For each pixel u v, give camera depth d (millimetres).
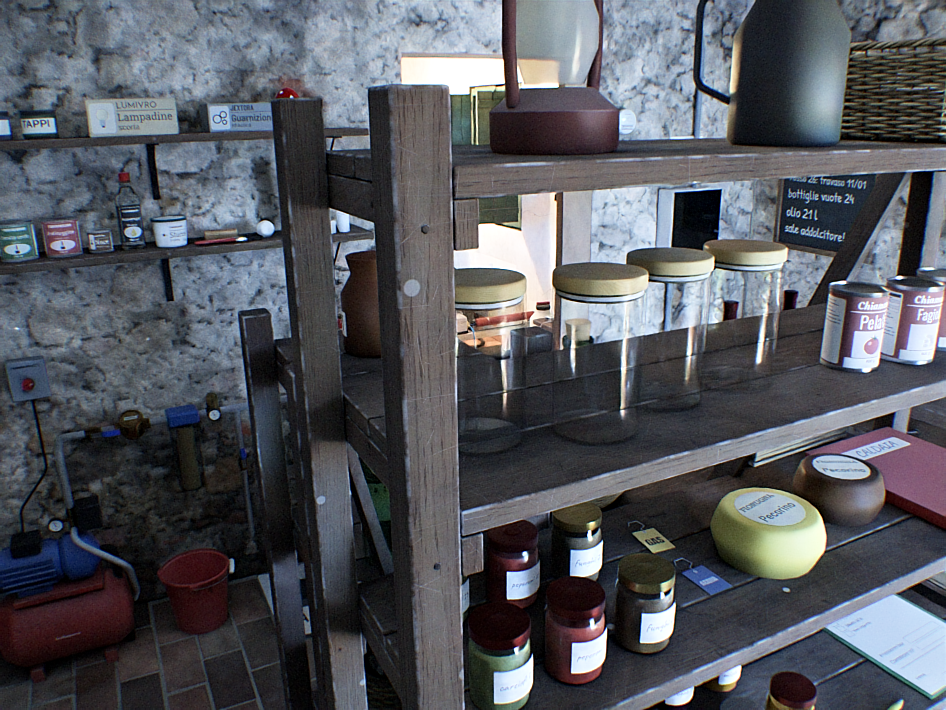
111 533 2821
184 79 2518
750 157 712
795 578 1069
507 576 991
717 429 837
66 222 2311
